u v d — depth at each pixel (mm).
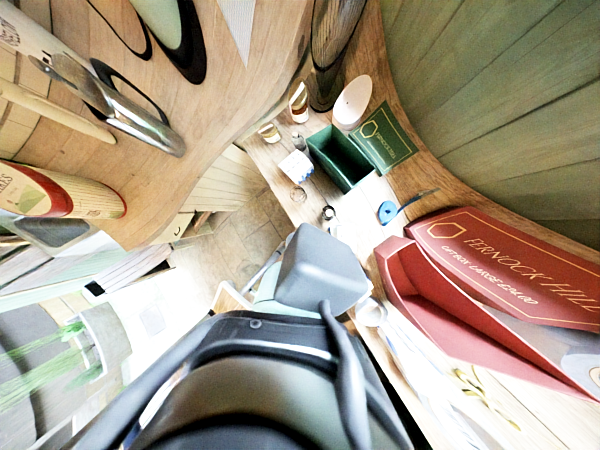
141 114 410
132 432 352
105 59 502
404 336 336
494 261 274
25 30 452
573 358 273
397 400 967
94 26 488
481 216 267
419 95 281
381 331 356
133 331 2529
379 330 370
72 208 589
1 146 682
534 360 239
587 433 323
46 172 586
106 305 2576
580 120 226
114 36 476
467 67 247
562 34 216
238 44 366
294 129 380
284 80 355
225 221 1501
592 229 271
